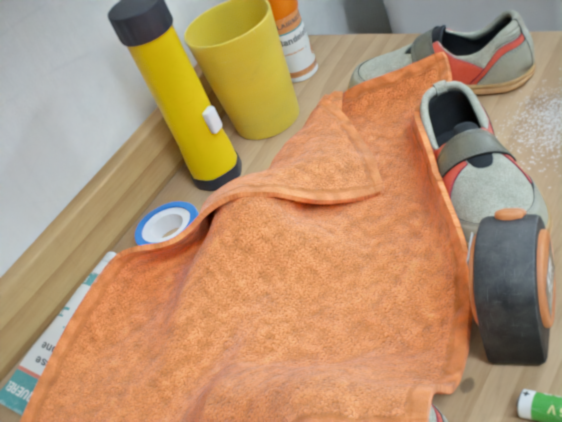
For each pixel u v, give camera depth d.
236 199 0.571
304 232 0.561
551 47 0.662
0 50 0.576
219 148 0.652
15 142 0.596
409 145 0.613
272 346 0.515
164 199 0.687
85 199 0.632
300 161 0.609
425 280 0.516
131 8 0.580
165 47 0.591
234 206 0.568
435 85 0.582
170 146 0.699
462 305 0.483
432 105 0.590
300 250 0.553
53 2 0.608
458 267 0.502
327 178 0.596
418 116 0.583
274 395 0.432
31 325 0.602
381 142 0.636
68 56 0.625
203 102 0.630
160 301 0.587
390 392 0.404
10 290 0.583
